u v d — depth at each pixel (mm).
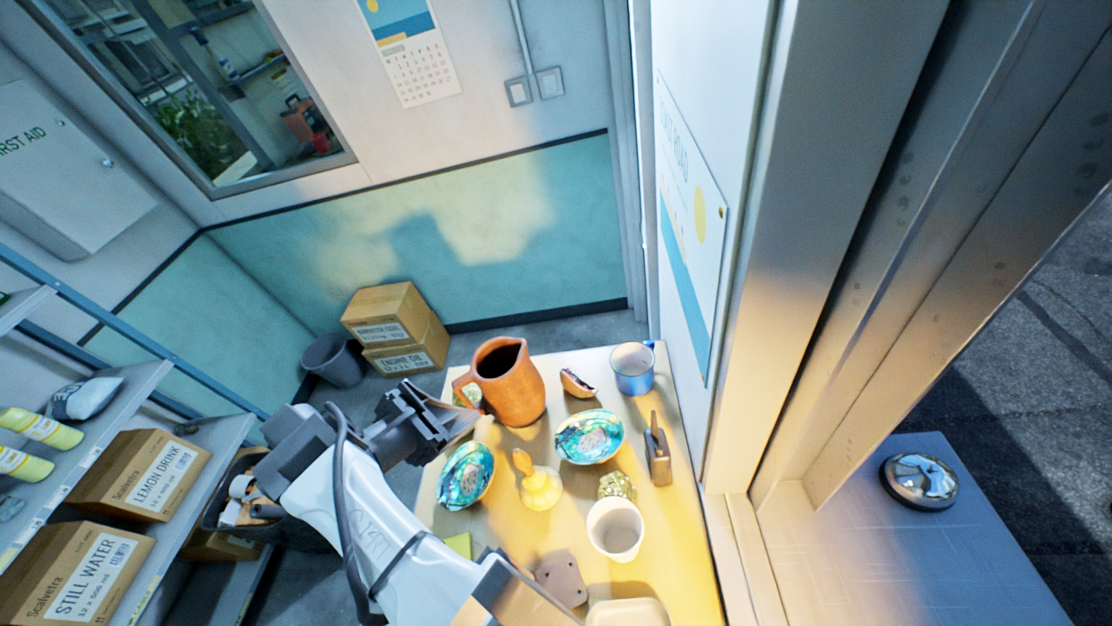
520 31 1256
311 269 2079
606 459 719
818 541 546
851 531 544
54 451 1201
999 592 470
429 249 1952
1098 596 1086
